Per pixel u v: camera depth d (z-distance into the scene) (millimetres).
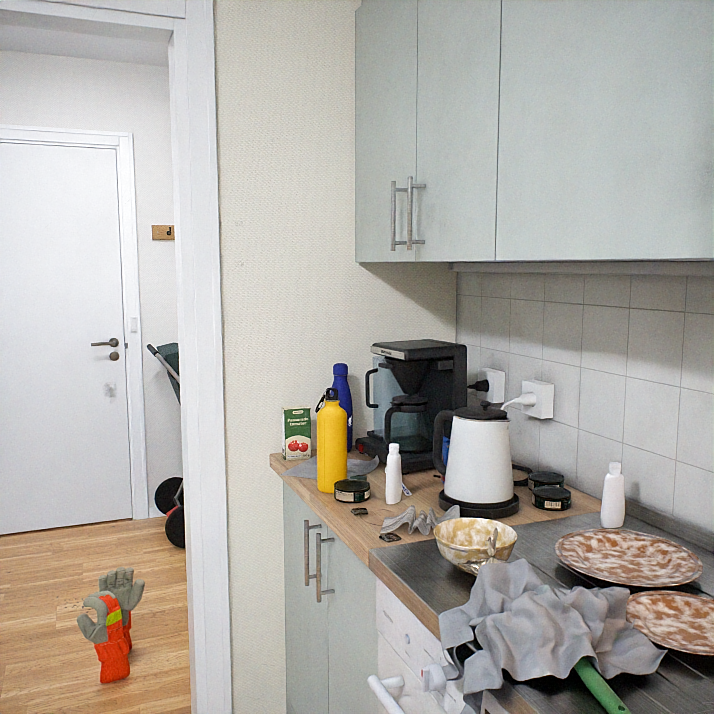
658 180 987
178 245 1920
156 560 3459
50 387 3764
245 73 1885
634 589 1183
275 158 1943
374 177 1901
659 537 1350
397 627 1274
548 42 1195
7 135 3531
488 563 1068
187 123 1845
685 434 1398
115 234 3792
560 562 1290
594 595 1025
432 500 1632
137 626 2828
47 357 3740
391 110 1782
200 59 1826
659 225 990
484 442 1511
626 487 1558
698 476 1373
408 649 1234
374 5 1845
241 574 2056
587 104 1113
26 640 2723
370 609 1463
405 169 1725
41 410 3761
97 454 3897
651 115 993
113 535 3779
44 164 3622
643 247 1019
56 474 3829
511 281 1927
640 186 1019
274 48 1906
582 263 1511
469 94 1435
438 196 1577
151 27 1785
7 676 2485
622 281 1537
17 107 3543
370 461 1944
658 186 988
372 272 2094
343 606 1619
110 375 3872
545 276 1787
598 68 1086
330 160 2003
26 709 2300
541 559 1306
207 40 1821
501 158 1341
